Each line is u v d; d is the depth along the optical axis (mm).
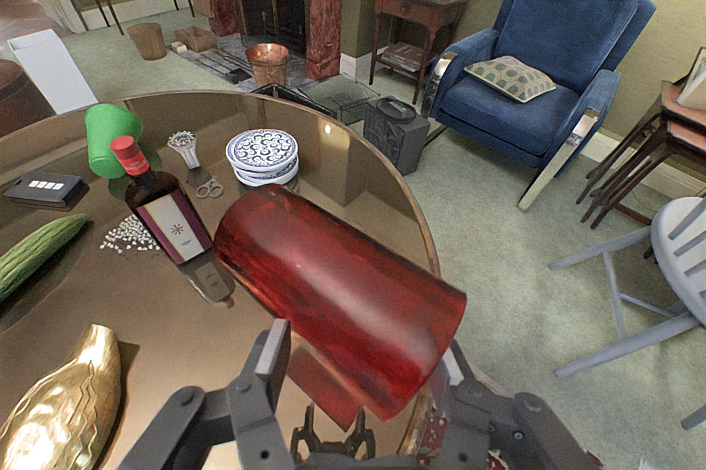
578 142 1082
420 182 1497
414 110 1326
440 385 113
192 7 2811
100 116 432
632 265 1251
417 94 1930
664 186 1570
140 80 1992
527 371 945
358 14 1825
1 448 211
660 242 698
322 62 2019
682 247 647
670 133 964
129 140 240
